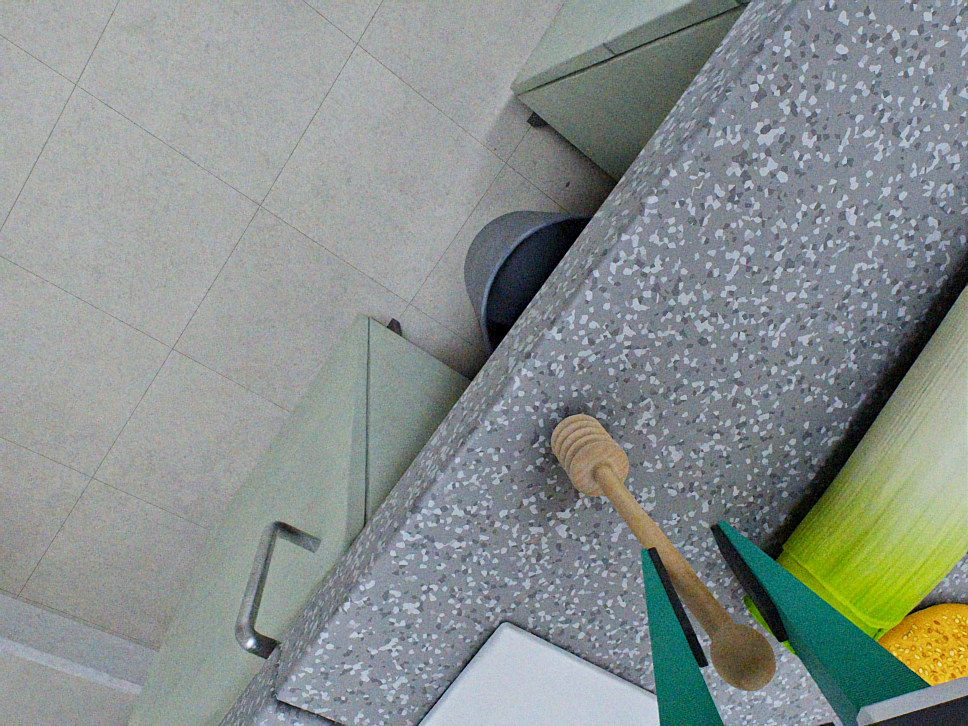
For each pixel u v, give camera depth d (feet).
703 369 0.725
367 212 3.449
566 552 0.786
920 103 0.656
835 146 0.658
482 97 3.339
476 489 0.734
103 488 3.765
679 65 1.602
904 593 0.698
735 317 0.708
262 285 3.498
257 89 3.168
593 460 0.644
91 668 3.847
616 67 1.887
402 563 0.754
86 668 3.832
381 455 1.843
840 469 0.806
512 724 0.845
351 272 3.547
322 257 3.495
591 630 0.836
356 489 1.580
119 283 3.383
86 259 3.319
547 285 0.759
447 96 3.311
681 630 0.380
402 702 0.828
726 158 0.644
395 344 3.144
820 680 0.339
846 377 0.759
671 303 0.690
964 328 0.678
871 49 0.629
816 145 0.654
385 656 0.798
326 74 3.191
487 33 3.239
